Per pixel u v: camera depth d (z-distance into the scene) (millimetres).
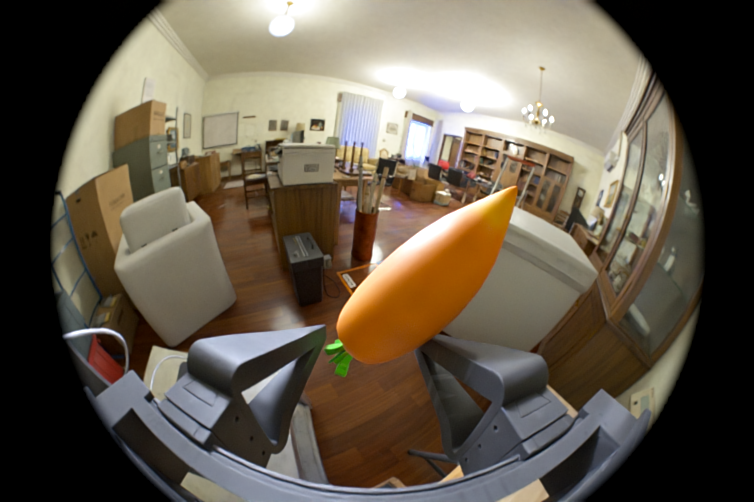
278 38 1579
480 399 730
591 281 424
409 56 2444
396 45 2077
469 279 61
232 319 939
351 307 78
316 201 1323
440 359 66
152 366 173
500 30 882
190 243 657
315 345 86
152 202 449
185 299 666
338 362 90
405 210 3265
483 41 1285
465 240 62
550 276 590
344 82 4385
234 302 1056
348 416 640
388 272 72
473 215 65
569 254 495
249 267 1399
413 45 1985
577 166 3031
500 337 828
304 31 1533
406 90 4747
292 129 4537
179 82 1072
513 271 717
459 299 62
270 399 51
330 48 2273
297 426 460
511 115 3919
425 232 73
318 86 4136
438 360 68
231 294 1017
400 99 5693
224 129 3321
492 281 803
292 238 1178
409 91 4795
